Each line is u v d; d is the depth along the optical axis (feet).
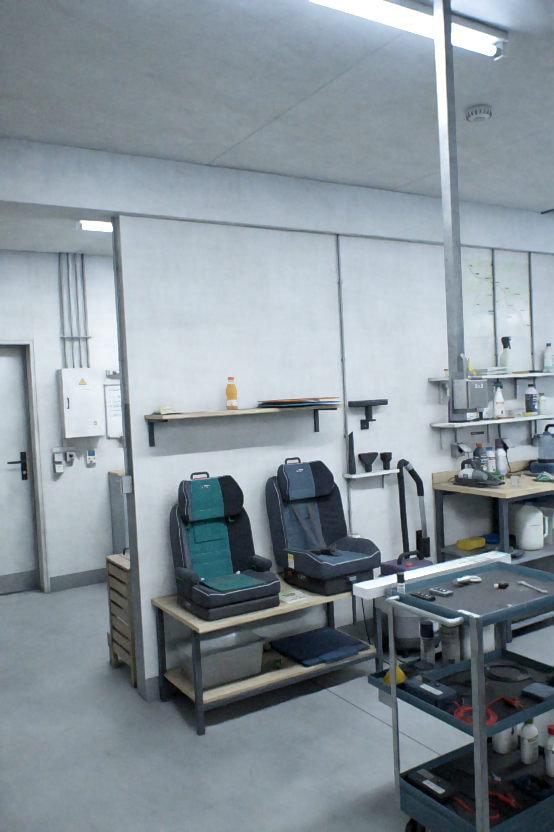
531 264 16.401
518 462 16.221
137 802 8.733
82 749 10.117
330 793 8.737
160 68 8.231
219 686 10.918
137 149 10.930
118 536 18.849
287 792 8.803
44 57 7.821
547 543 14.762
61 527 18.571
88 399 18.492
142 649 11.551
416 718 10.588
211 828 8.143
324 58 8.176
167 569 11.735
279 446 12.872
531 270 16.403
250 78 8.614
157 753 9.911
